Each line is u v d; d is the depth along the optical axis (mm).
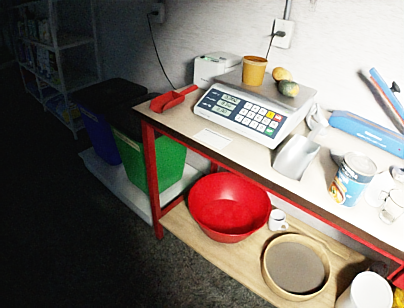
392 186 612
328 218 549
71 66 2373
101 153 1675
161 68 1564
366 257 1114
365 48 786
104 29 1777
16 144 2019
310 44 922
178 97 927
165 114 856
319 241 1197
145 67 1663
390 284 971
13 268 1092
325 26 846
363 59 810
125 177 1598
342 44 838
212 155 717
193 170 1702
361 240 534
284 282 1020
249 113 758
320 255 1111
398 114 706
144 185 1420
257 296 1147
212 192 1386
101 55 1970
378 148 782
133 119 1224
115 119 1228
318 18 848
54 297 1021
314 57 938
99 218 1474
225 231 1239
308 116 866
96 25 1825
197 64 998
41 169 1780
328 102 989
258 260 1113
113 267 1219
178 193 1524
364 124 787
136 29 1543
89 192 1642
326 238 1221
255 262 1104
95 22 1816
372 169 500
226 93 827
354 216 527
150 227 1461
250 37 1081
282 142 762
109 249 1306
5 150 1933
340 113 857
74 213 1480
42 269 1132
